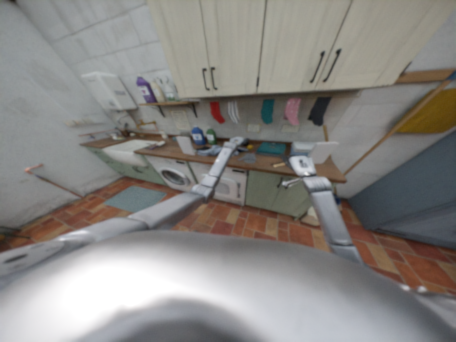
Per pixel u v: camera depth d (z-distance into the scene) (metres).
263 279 0.070
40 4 0.967
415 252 0.974
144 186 1.893
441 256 0.944
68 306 0.058
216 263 0.080
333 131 0.977
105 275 0.071
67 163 1.506
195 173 1.229
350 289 0.067
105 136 1.781
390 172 1.064
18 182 1.232
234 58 0.629
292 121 0.805
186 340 0.054
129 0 0.784
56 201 1.501
